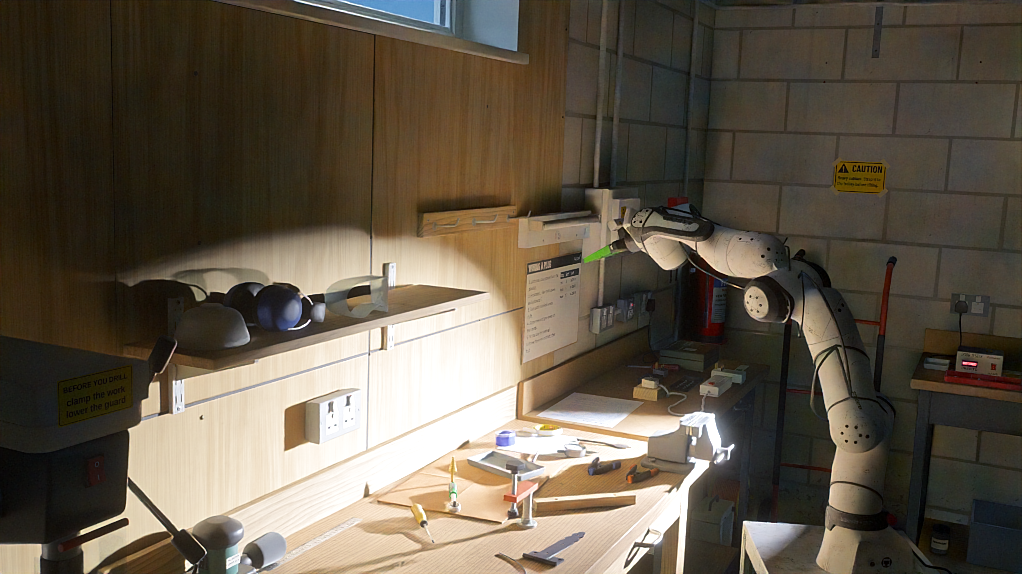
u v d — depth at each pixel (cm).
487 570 188.3
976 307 409.7
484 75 259.4
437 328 250.2
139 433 164.8
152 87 159.9
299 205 196.4
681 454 252.7
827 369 215.1
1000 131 402.4
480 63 256.8
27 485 106.3
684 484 247.7
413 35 222.5
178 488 174.1
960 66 406.2
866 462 217.3
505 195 277.2
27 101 139.9
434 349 250.2
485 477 239.6
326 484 210.6
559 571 189.2
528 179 289.6
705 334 446.0
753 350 456.6
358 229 215.3
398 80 223.4
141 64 157.5
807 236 440.6
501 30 276.0
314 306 177.3
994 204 406.3
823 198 435.7
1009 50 397.8
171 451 171.7
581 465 252.9
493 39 277.4
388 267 225.7
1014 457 413.3
